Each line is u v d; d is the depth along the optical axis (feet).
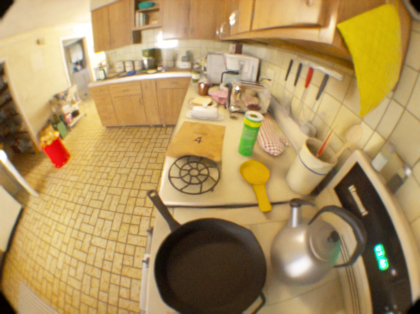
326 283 0.777
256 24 1.229
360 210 0.799
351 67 0.943
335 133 1.383
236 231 1.148
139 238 3.537
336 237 0.670
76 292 1.707
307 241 0.794
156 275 0.778
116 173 5.170
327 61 1.285
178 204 1.410
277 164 1.913
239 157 1.965
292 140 2.326
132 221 3.889
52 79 5.139
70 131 7.165
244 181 1.674
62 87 6.334
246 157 1.974
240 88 2.515
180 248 1.070
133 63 6.216
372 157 0.843
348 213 0.592
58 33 3.896
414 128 0.359
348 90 1.071
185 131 2.317
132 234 3.584
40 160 4.952
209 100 3.012
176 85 5.929
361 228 0.490
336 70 1.178
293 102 2.269
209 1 3.964
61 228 2.989
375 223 0.603
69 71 8.754
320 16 0.398
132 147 6.361
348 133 0.997
